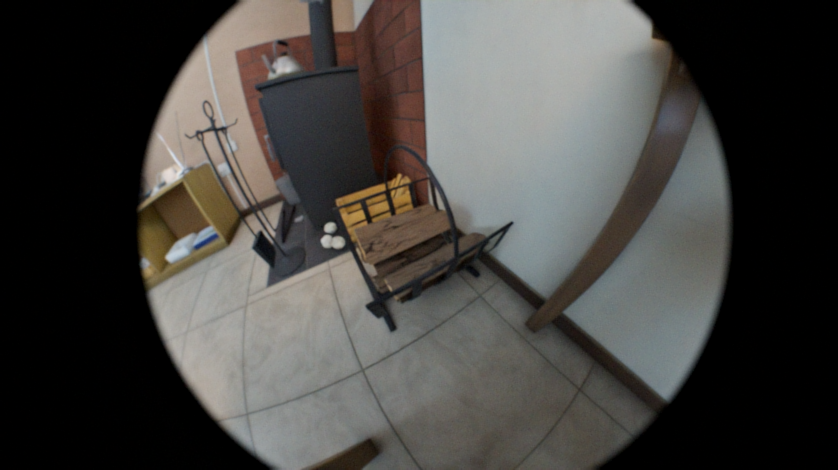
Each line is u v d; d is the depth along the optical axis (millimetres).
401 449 215
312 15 397
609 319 289
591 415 210
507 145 403
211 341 305
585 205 293
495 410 287
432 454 208
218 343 313
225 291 499
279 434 175
